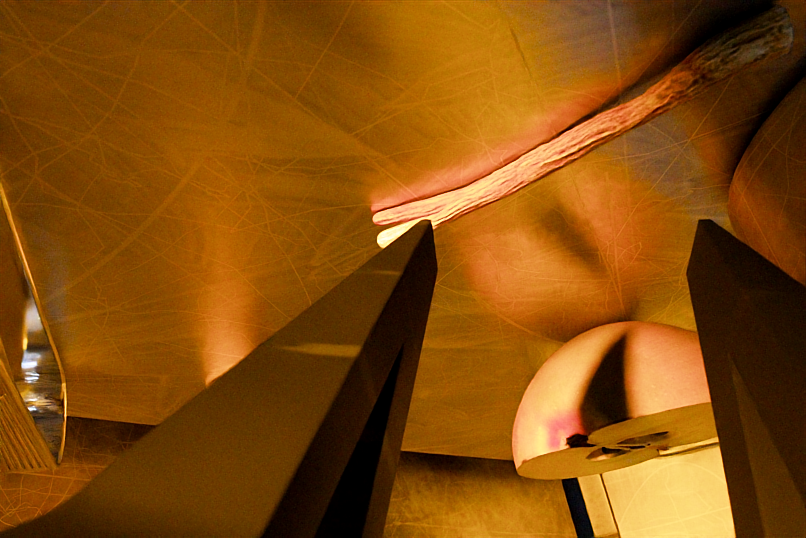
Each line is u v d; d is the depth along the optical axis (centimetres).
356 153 10.9
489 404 25.4
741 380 7.5
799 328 6.5
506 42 9.3
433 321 17.5
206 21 8.1
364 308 7.6
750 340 7.0
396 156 11.1
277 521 5.3
